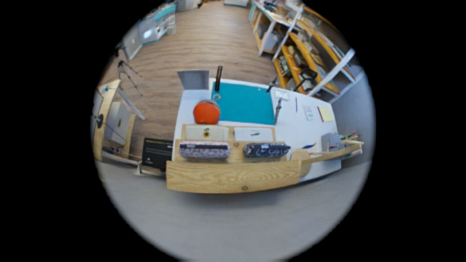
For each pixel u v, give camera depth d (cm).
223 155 34.4
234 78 166.1
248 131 51.8
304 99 78.4
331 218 11.0
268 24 210.9
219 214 26.8
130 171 68.6
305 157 60.8
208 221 21.2
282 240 10.9
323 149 65.3
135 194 24.5
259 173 33.9
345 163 83.4
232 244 11.7
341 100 95.9
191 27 212.2
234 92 68.4
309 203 26.5
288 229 14.5
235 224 20.4
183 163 31.3
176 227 14.8
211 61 171.8
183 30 203.6
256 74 176.7
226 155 34.9
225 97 66.3
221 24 232.7
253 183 32.6
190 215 23.2
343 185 29.2
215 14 268.7
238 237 14.2
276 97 71.1
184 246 8.8
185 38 189.7
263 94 71.6
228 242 12.3
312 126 71.6
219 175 32.0
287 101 72.8
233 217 24.9
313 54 103.5
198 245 10.2
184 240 10.7
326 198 24.7
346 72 60.2
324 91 126.1
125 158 83.9
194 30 206.3
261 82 172.5
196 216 23.3
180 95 143.5
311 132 69.7
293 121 69.5
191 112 60.4
